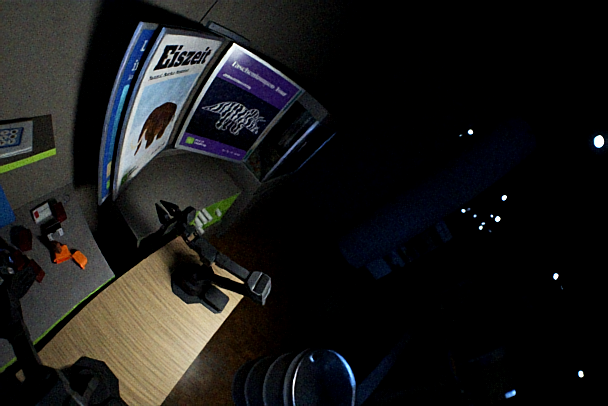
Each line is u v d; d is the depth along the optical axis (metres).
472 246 8.128
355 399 1.154
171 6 0.265
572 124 0.681
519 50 0.744
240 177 1.693
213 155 1.266
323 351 1.266
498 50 1.078
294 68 1.236
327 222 4.242
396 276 5.970
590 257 1.044
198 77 0.700
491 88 1.886
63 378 0.113
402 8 0.878
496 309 4.794
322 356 1.234
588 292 1.127
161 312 0.671
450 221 11.265
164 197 0.975
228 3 0.407
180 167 1.163
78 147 0.443
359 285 3.908
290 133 3.294
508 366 5.507
